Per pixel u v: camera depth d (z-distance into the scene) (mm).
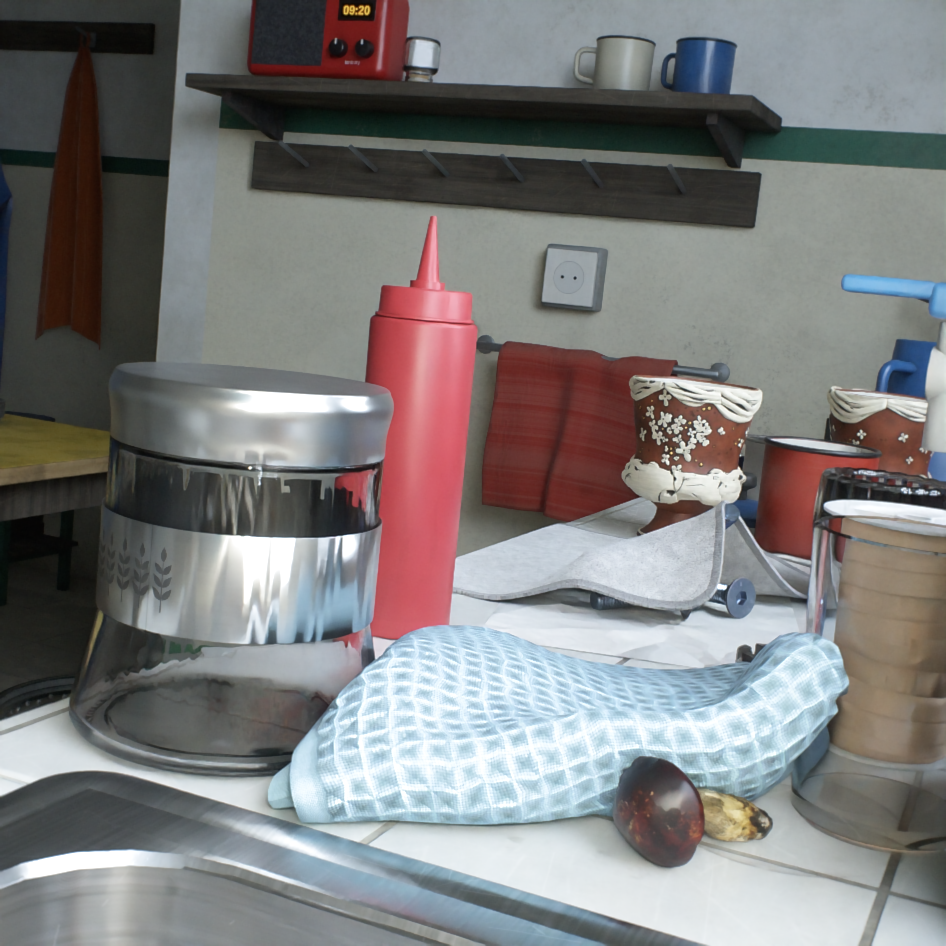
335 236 2299
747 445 1252
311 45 2133
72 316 4204
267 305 2367
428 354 639
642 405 981
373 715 446
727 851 445
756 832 449
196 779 459
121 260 4203
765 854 446
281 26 2152
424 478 648
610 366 2031
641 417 984
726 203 2001
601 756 430
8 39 4282
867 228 1942
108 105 4172
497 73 2153
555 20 2106
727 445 970
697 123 1970
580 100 1891
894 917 408
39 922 381
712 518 766
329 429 457
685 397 953
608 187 2073
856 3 1922
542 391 2082
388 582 655
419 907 377
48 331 4345
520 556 882
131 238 4180
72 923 387
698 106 1824
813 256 1976
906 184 1915
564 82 2109
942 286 453
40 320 4289
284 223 2338
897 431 1055
